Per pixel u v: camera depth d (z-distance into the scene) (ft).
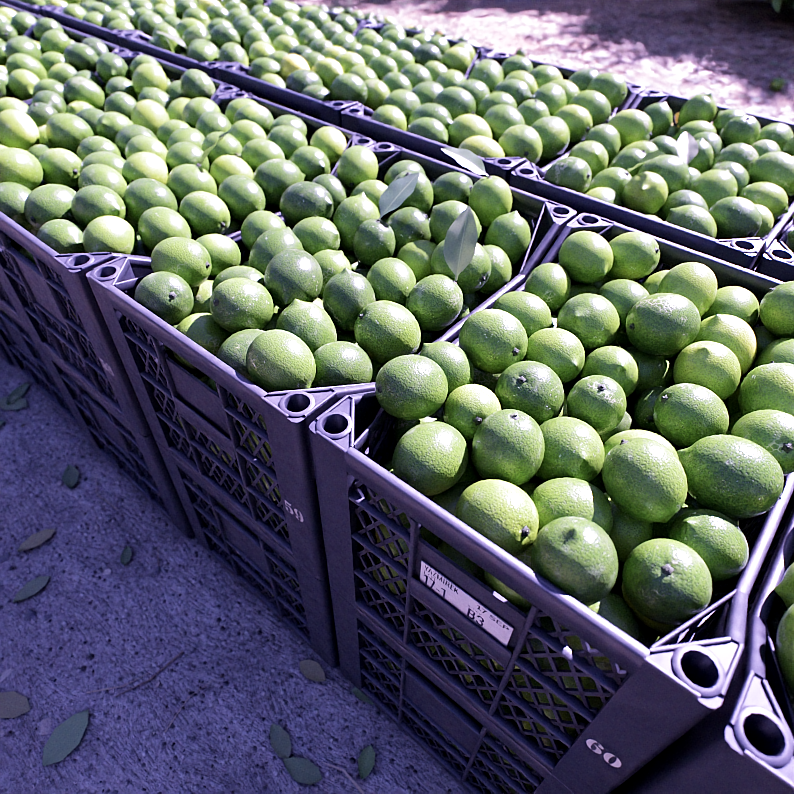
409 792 2.690
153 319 2.017
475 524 1.478
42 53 4.329
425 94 3.702
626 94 3.904
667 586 1.364
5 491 3.821
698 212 2.551
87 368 2.915
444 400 1.810
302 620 2.933
